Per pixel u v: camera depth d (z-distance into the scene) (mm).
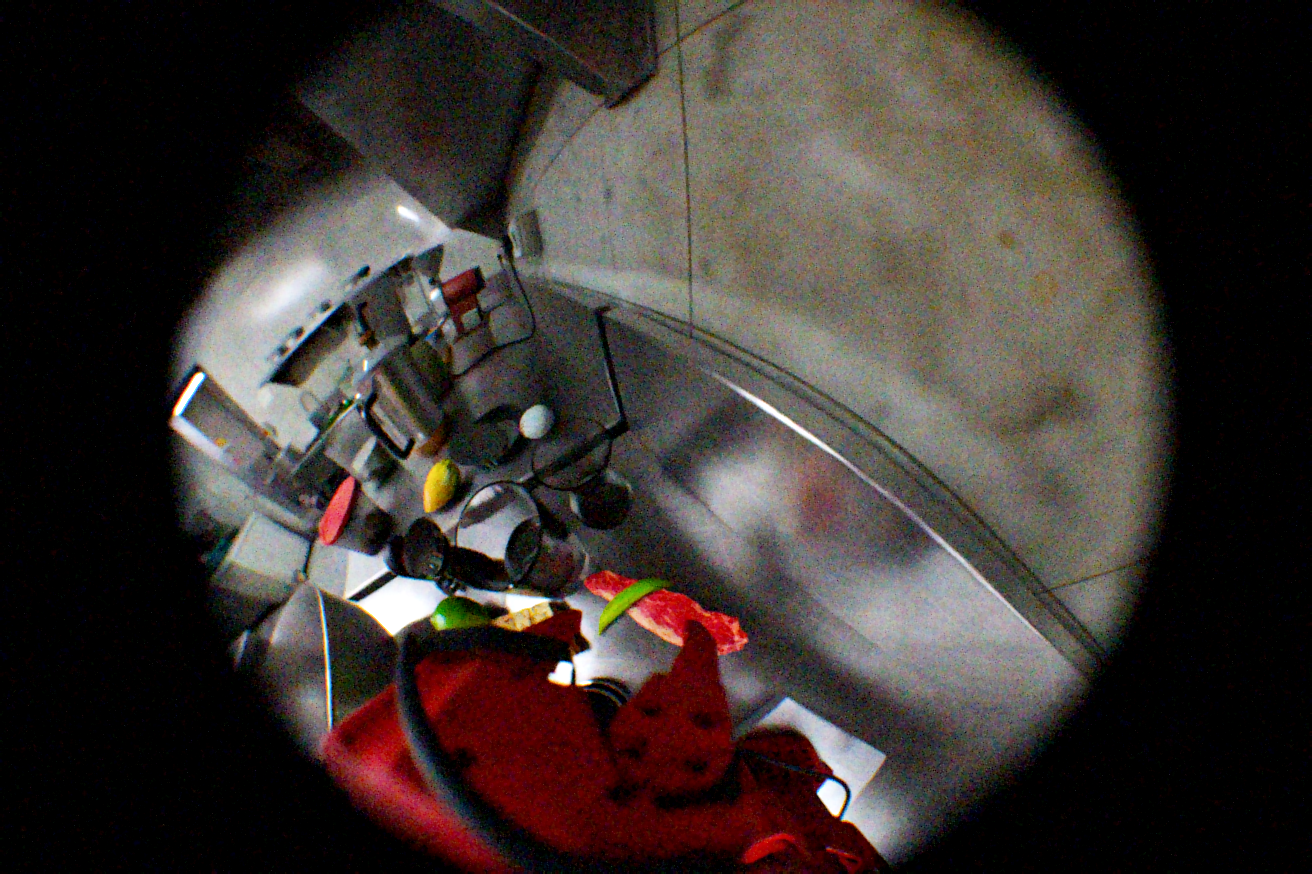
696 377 125
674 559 179
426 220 622
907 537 52
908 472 69
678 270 131
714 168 69
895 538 58
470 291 619
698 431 154
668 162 81
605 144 94
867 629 84
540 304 419
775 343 108
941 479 53
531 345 493
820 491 89
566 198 179
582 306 212
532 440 281
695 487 210
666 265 137
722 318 127
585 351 281
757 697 76
